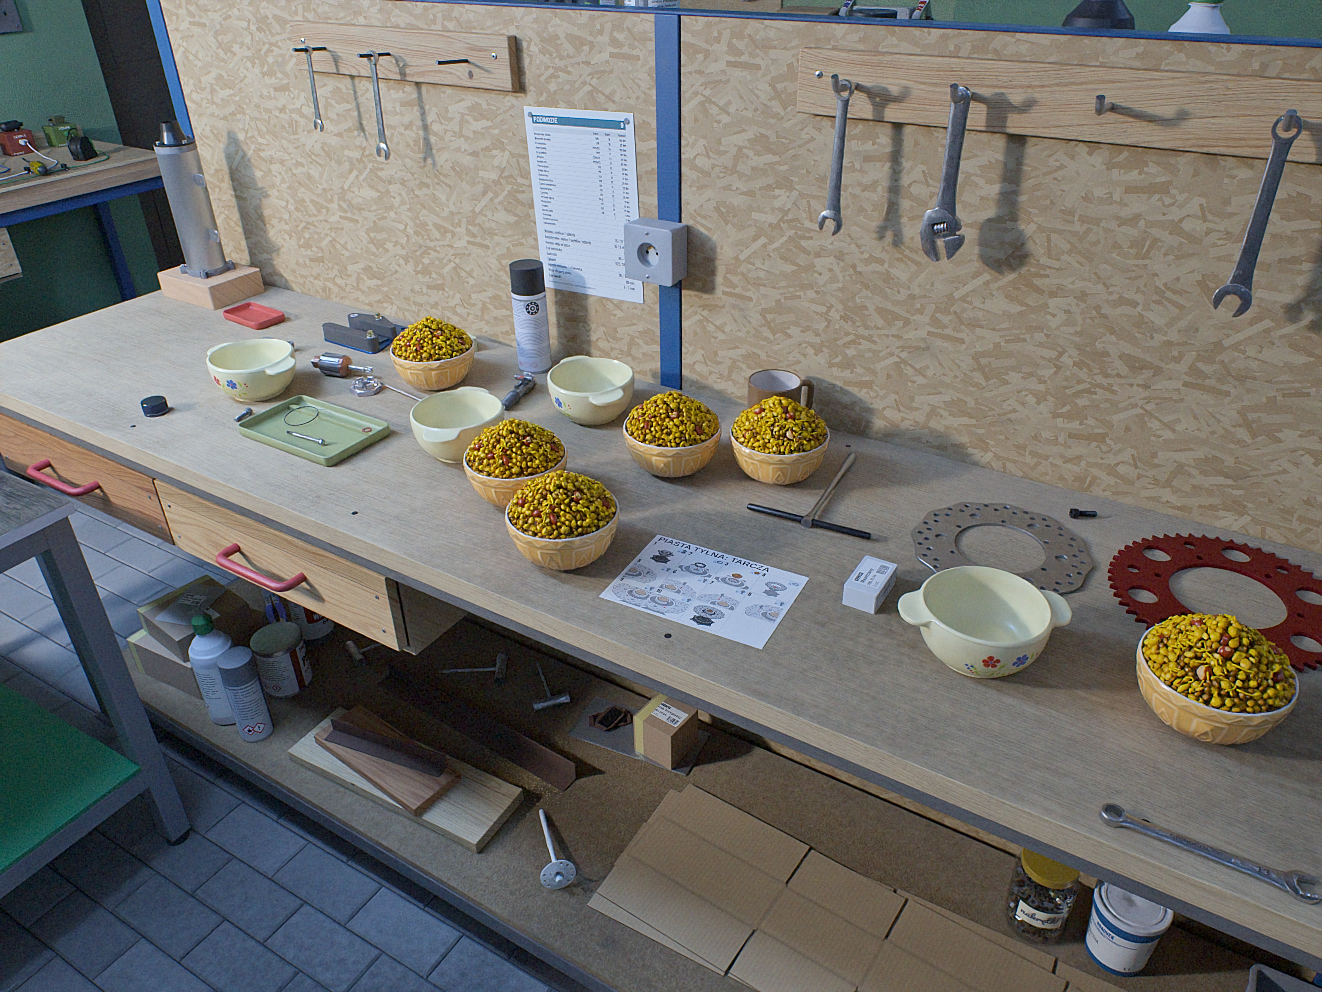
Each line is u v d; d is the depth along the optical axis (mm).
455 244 1782
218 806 2017
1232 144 1066
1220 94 1051
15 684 2341
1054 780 916
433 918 1790
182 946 1749
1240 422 1209
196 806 2018
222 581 2685
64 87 3356
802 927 1579
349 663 2149
